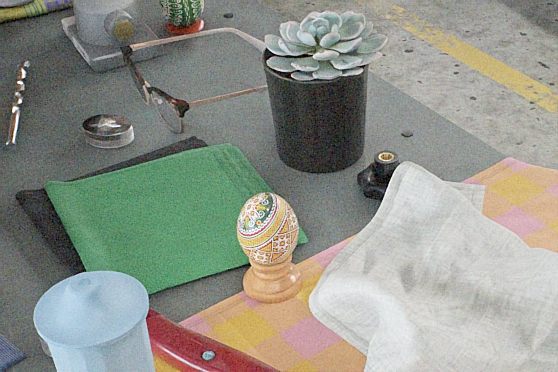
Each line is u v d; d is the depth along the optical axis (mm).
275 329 725
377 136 918
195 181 850
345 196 848
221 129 928
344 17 865
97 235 793
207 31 999
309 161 865
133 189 842
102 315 466
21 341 719
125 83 991
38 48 1045
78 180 854
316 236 808
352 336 717
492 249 783
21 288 762
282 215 710
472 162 885
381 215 820
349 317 731
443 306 728
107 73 1006
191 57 1030
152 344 693
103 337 461
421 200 813
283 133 859
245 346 712
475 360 666
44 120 940
